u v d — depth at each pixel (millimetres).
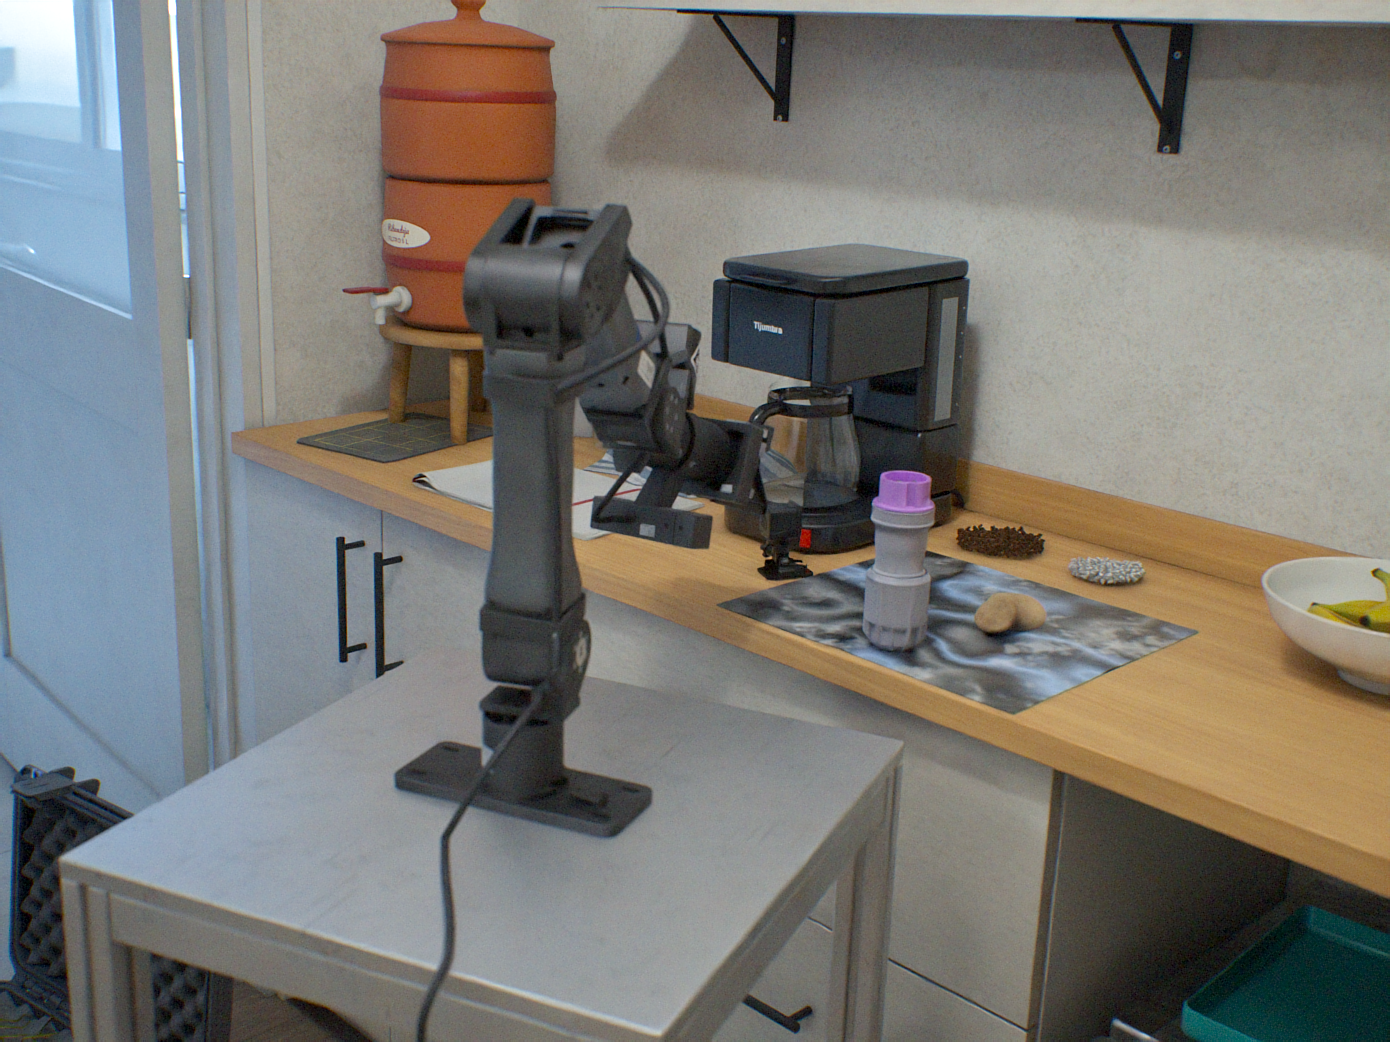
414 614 2072
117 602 2697
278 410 2355
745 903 1106
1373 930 1574
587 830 1191
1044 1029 1501
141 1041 1183
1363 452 1683
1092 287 1872
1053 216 1893
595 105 2407
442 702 1416
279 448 2207
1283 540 1746
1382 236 1632
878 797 1329
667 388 1381
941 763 1498
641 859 1160
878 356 1800
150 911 1113
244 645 2416
